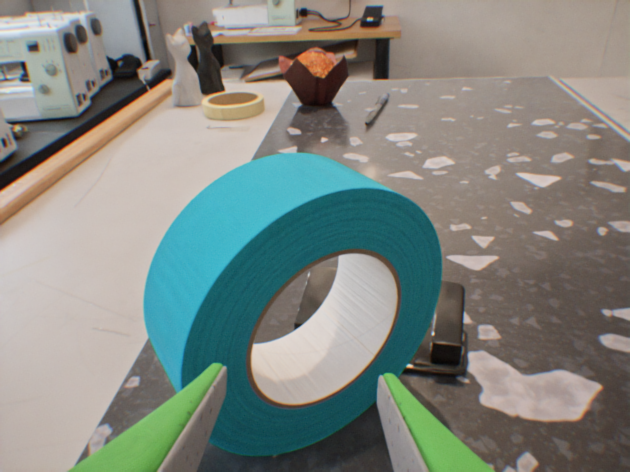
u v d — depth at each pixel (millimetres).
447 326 275
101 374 293
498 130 617
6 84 1833
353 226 194
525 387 266
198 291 173
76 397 279
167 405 103
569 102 702
